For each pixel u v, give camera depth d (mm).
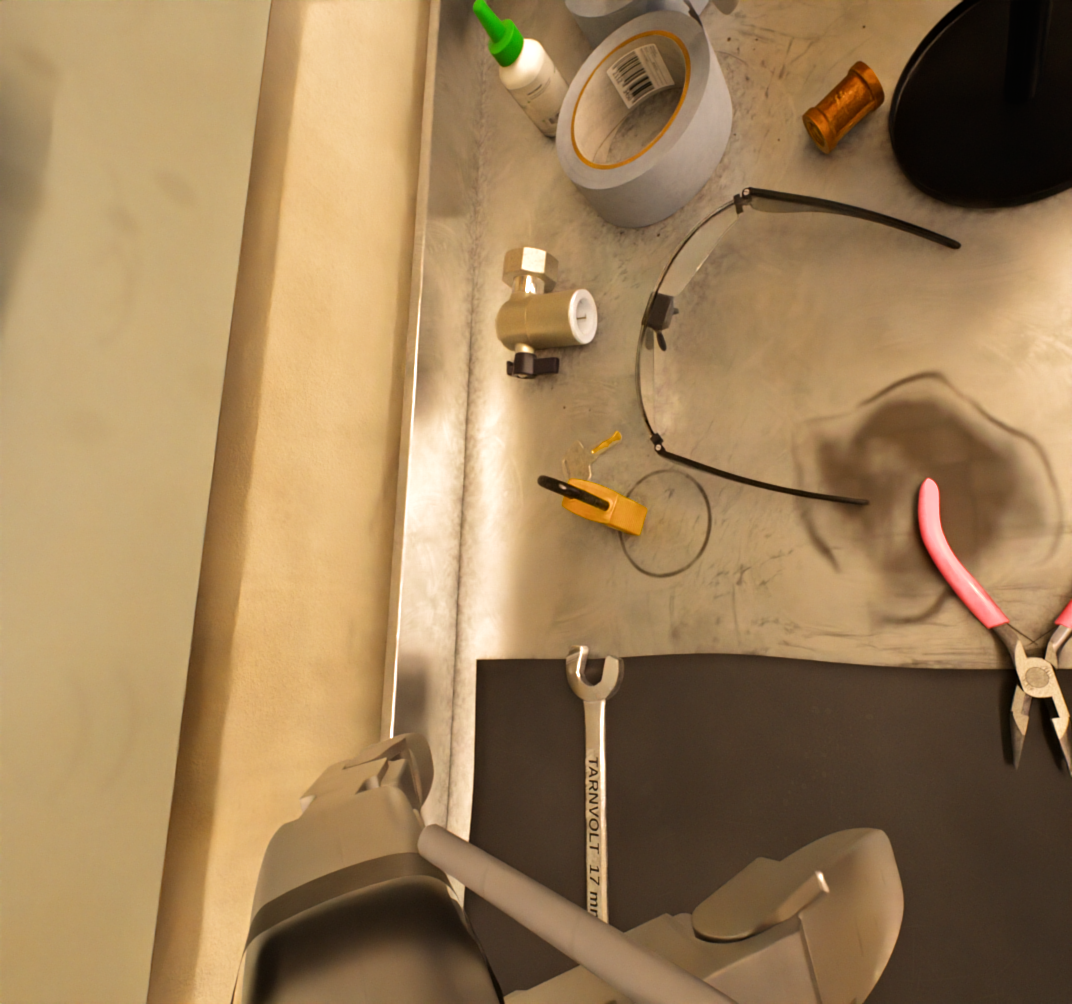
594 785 371
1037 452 286
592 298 431
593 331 435
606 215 435
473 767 439
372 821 128
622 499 366
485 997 93
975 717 281
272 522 378
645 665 375
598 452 419
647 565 388
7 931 235
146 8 306
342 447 426
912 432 316
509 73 444
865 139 354
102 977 259
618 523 369
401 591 425
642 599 386
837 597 324
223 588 349
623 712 378
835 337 346
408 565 432
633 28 408
